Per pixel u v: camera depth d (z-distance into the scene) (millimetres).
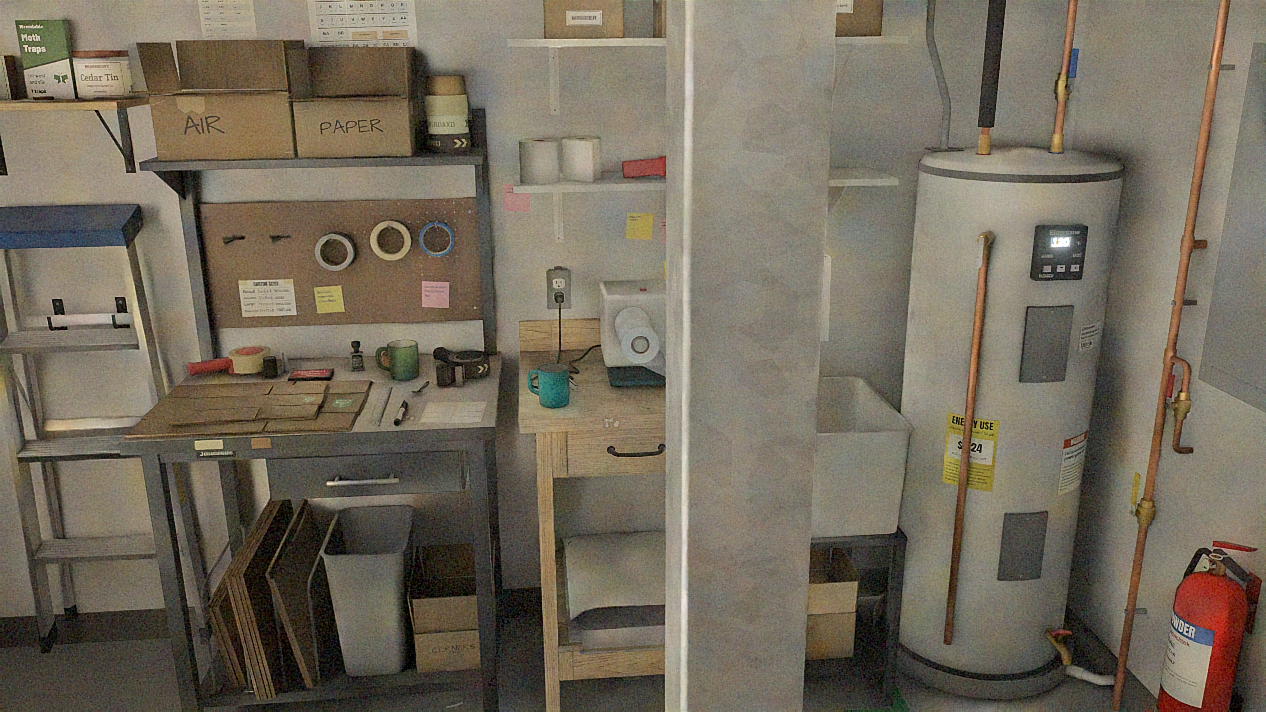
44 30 2618
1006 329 2604
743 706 406
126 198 2819
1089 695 2897
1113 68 2809
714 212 346
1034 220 2512
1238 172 2189
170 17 2695
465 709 2858
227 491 3012
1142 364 2725
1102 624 2969
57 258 2848
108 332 2807
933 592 2901
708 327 358
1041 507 2748
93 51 2564
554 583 2669
